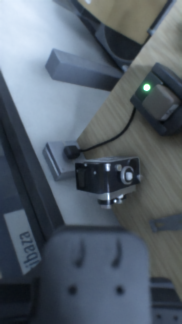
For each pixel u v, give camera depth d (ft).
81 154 1.869
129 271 0.267
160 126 1.191
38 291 0.534
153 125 1.225
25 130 1.825
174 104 1.069
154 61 1.341
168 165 1.349
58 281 0.258
